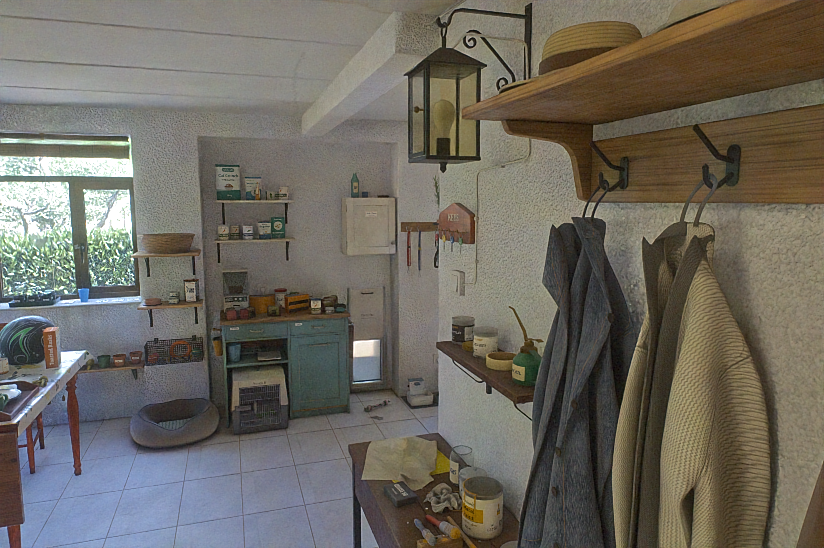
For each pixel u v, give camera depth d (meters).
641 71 0.676
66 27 2.094
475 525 1.454
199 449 3.853
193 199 4.187
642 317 1.063
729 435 0.806
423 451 1.948
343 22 2.063
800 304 0.767
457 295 1.872
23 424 2.424
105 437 4.051
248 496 3.239
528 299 1.467
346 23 2.074
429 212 4.773
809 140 0.717
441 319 2.086
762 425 0.787
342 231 4.755
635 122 1.060
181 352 4.289
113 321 4.332
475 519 1.452
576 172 1.144
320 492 3.282
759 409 0.786
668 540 0.822
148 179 4.078
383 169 4.847
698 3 0.575
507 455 1.616
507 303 1.579
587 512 1.024
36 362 3.209
